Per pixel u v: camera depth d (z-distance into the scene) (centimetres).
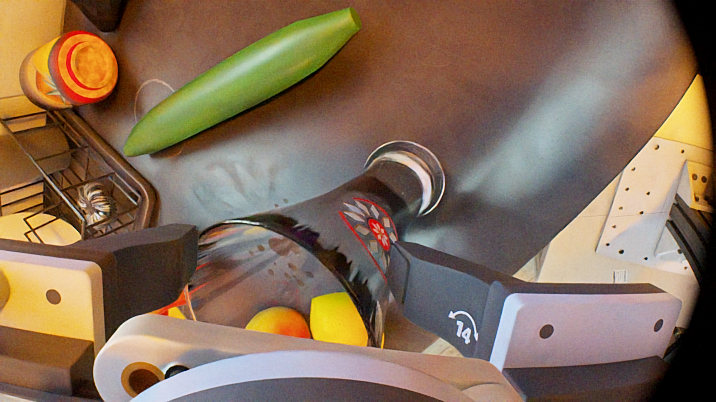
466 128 25.0
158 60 38.6
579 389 5.5
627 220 54.9
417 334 32.1
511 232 25.4
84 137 50.6
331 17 24.4
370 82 27.5
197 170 40.6
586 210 58.9
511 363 6.1
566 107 21.4
